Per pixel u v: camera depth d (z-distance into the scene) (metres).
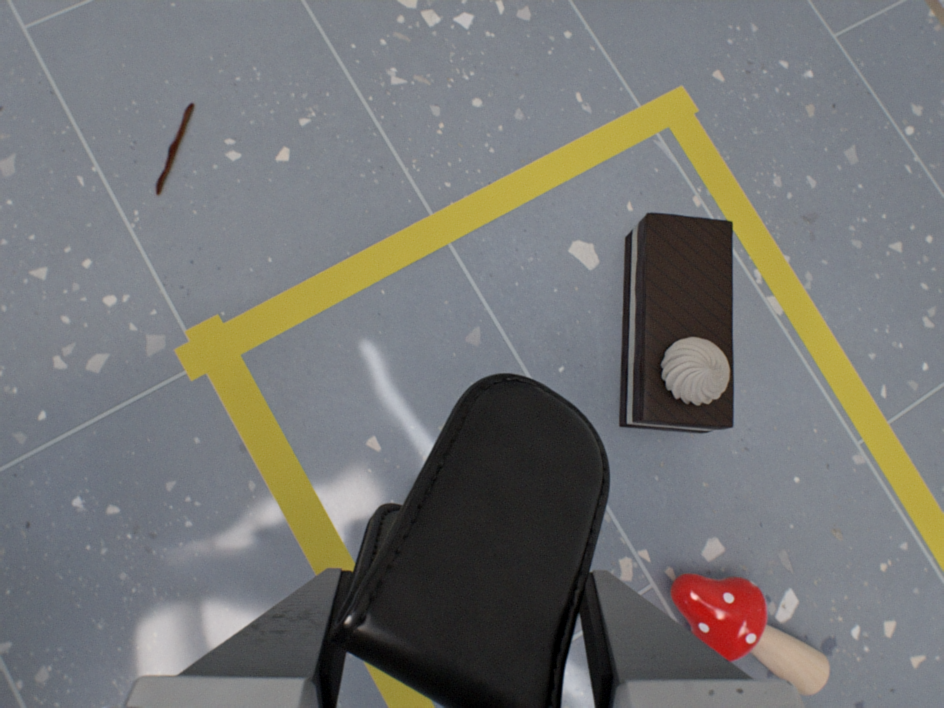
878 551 0.429
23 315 0.394
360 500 0.398
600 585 0.137
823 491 0.432
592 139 0.457
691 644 0.123
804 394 0.442
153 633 0.372
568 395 0.424
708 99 0.474
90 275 0.403
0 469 0.378
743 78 0.481
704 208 0.458
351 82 0.445
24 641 0.364
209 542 0.384
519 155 0.449
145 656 0.369
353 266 0.422
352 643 0.114
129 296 0.404
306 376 0.407
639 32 0.477
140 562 0.378
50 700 0.360
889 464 0.440
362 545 0.151
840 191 0.473
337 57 0.447
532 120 0.455
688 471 0.424
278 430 0.399
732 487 0.425
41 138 0.415
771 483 0.429
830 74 0.490
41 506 0.377
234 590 0.381
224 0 0.445
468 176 0.442
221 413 0.398
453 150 0.445
